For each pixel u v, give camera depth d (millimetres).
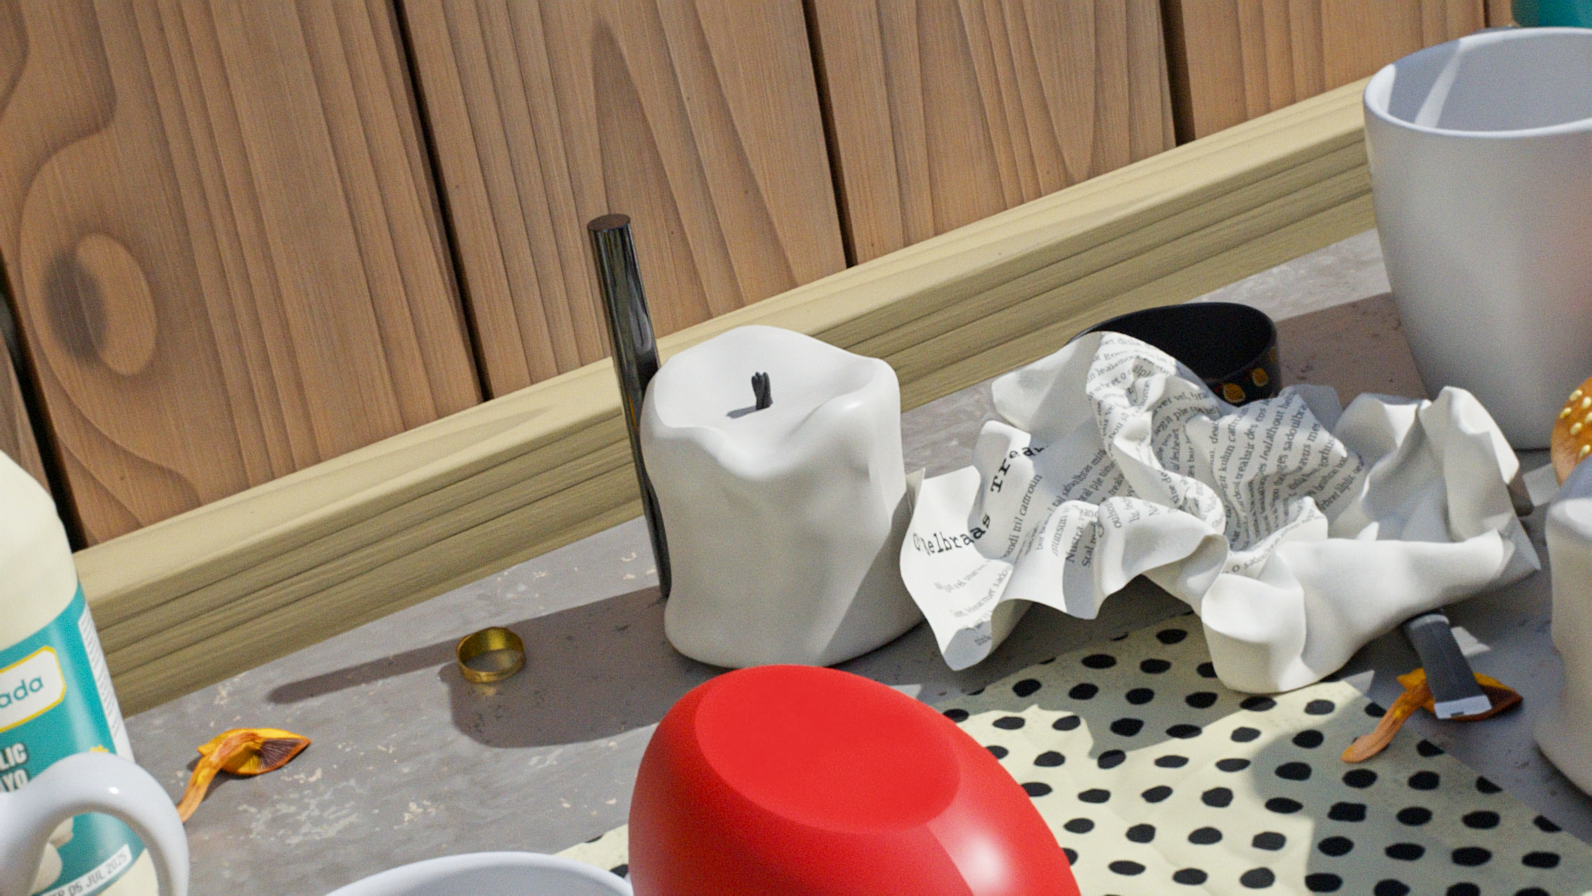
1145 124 1154
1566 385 854
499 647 862
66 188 956
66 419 979
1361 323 967
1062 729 774
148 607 969
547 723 820
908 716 438
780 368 835
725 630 820
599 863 753
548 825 774
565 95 1029
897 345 1081
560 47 1023
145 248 974
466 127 1015
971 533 870
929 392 1094
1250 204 1141
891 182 1106
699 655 828
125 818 638
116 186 963
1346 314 975
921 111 1103
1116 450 838
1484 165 822
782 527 799
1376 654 786
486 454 1013
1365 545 779
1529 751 735
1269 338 920
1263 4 1164
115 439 989
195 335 992
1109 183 1138
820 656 818
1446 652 735
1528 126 895
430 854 771
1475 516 798
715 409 823
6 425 968
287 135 986
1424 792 725
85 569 978
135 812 638
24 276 958
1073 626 823
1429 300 855
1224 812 727
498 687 843
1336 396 878
